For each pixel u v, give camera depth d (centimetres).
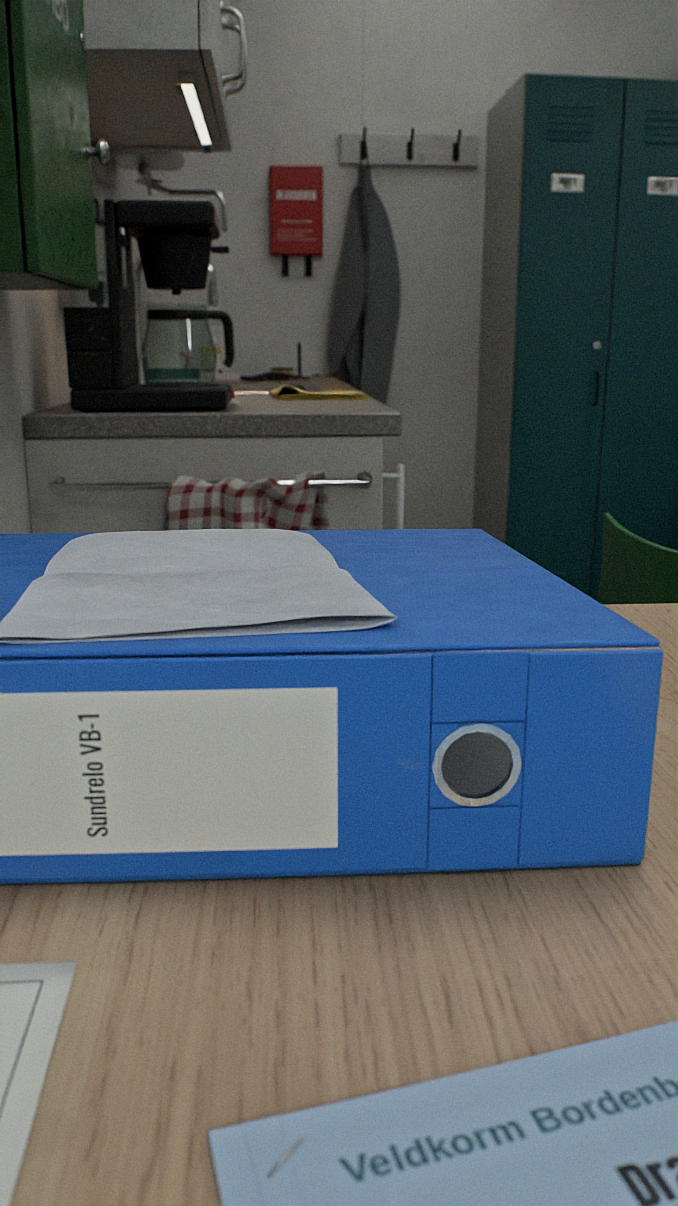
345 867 29.9
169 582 37.2
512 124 277.7
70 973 25.4
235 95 301.5
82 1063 22.2
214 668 28.0
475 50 303.4
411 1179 18.9
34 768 28.4
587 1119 20.4
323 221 314.8
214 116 182.1
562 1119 20.4
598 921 27.9
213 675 28.1
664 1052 22.4
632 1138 19.9
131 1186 18.8
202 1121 20.5
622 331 283.7
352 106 305.3
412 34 300.5
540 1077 21.6
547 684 28.8
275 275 318.5
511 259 283.5
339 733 28.8
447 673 28.5
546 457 292.8
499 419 303.8
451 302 325.7
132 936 27.1
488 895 29.2
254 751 28.7
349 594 34.2
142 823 29.1
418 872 30.5
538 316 280.4
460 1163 19.3
